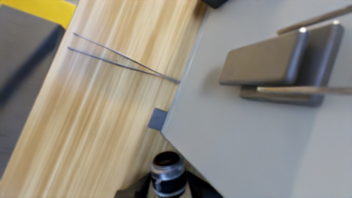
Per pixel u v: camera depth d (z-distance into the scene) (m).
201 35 0.236
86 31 0.202
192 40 0.250
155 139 0.240
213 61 0.174
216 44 0.182
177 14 0.240
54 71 0.193
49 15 0.705
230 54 0.118
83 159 0.209
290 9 0.107
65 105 0.199
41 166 0.195
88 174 0.212
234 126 0.114
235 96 0.124
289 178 0.073
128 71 0.222
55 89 0.195
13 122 0.604
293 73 0.073
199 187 0.165
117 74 0.217
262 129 0.094
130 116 0.226
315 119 0.072
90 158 0.212
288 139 0.079
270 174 0.081
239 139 0.106
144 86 0.230
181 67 0.247
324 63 0.071
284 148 0.080
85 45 0.203
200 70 0.195
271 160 0.083
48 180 0.198
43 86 0.191
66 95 0.199
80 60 0.202
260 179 0.085
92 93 0.208
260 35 0.124
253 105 0.106
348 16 0.075
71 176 0.206
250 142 0.098
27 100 0.615
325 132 0.068
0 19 0.575
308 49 0.078
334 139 0.064
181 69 0.247
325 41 0.073
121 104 0.221
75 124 0.204
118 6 0.213
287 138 0.080
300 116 0.078
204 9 0.254
